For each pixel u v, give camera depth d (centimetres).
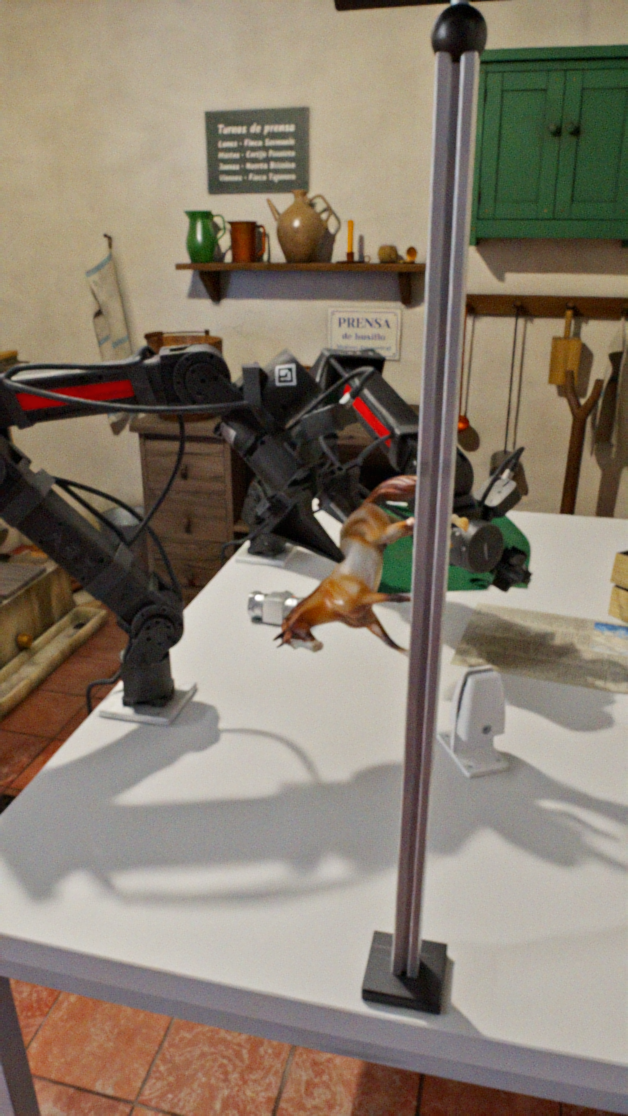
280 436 84.8
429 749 51.9
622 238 270.5
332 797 81.4
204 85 305.4
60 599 314.5
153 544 318.6
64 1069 147.2
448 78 37.7
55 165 330.8
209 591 129.1
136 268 339.0
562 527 157.2
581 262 296.7
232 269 309.2
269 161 308.8
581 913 66.9
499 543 96.3
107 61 310.4
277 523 81.4
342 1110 140.2
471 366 320.6
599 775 84.4
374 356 109.4
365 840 75.5
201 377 81.1
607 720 94.1
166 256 334.0
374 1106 140.8
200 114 309.7
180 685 100.0
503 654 109.2
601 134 261.1
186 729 92.8
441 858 73.2
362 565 81.7
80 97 318.0
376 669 105.6
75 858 73.2
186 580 321.0
